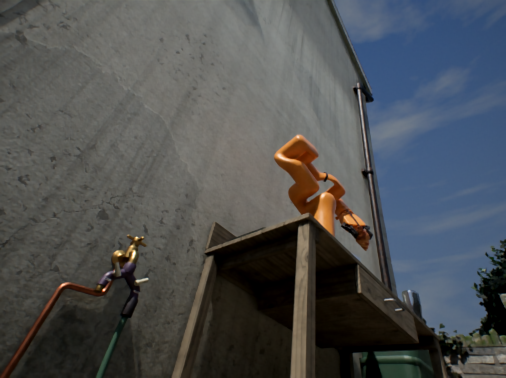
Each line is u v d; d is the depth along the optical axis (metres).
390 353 1.860
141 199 1.173
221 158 1.635
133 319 1.003
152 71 1.470
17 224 0.867
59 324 0.859
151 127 1.339
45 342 0.827
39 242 0.888
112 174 1.121
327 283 1.229
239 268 1.359
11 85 0.986
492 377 3.505
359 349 1.776
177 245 1.224
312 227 1.030
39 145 0.978
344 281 1.187
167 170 1.320
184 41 1.755
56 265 0.898
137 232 1.114
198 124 1.588
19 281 0.829
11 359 0.762
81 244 0.964
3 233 0.839
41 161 0.966
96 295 0.932
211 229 1.375
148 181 1.226
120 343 0.954
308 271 0.912
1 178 0.879
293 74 2.941
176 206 1.288
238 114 1.925
